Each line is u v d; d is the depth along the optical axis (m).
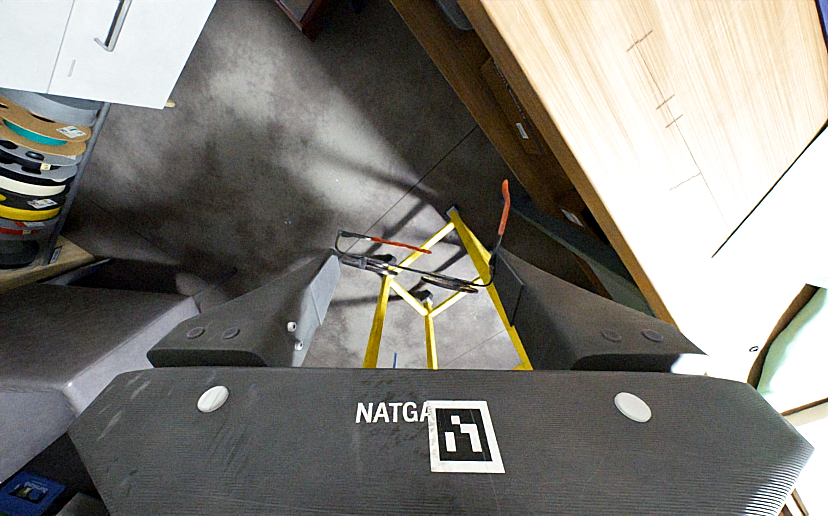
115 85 0.748
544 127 0.215
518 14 0.169
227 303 0.090
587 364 0.069
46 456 2.307
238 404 0.054
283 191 1.121
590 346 0.068
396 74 0.912
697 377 0.057
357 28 0.860
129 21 0.659
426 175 1.063
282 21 0.860
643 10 0.165
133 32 0.684
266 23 0.864
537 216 0.755
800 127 0.190
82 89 0.691
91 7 0.584
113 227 1.237
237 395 0.056
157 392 0.058
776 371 0.281
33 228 0.946
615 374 0.058
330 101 0.959
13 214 0.878
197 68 0.931
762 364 0.295
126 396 0.058
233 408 0.054
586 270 1.013
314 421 0.051
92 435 0.051
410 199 1.112
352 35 0.868
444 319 1.400
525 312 0.098
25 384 0.662
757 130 0.192
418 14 0.690
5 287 1.031
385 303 0.899
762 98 0.183
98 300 0.955
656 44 0.173
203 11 0.785
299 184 1.104
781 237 0.226
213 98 0.971
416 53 0.883
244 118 0.998
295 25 0.863
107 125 1.031
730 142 0.197
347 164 1.058
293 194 1.125
